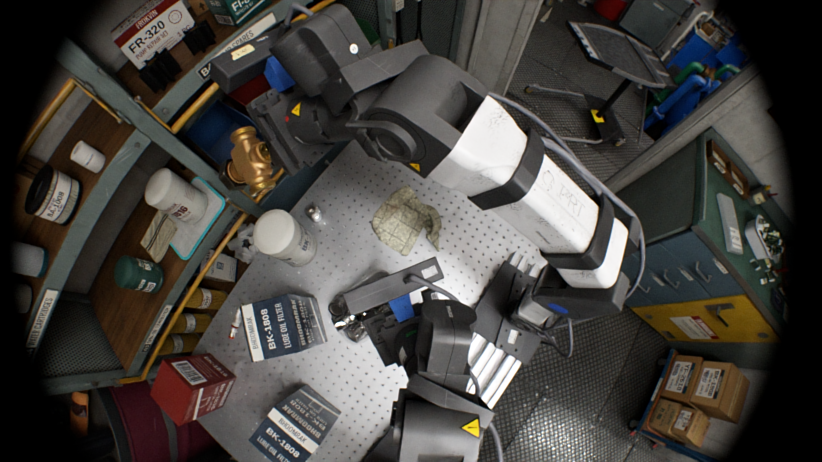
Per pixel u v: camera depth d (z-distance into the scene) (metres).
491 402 0.563
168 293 0.605
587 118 1.834
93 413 0.444
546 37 2.151
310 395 0.569
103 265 0.625
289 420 0.426
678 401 0.945
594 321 1.398
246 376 0.615
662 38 1.992
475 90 0.171
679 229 0.711
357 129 0.183
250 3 0.381
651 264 0.936
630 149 1.760
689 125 0.755
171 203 0.537
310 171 0.890
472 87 0.170
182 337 0.821
